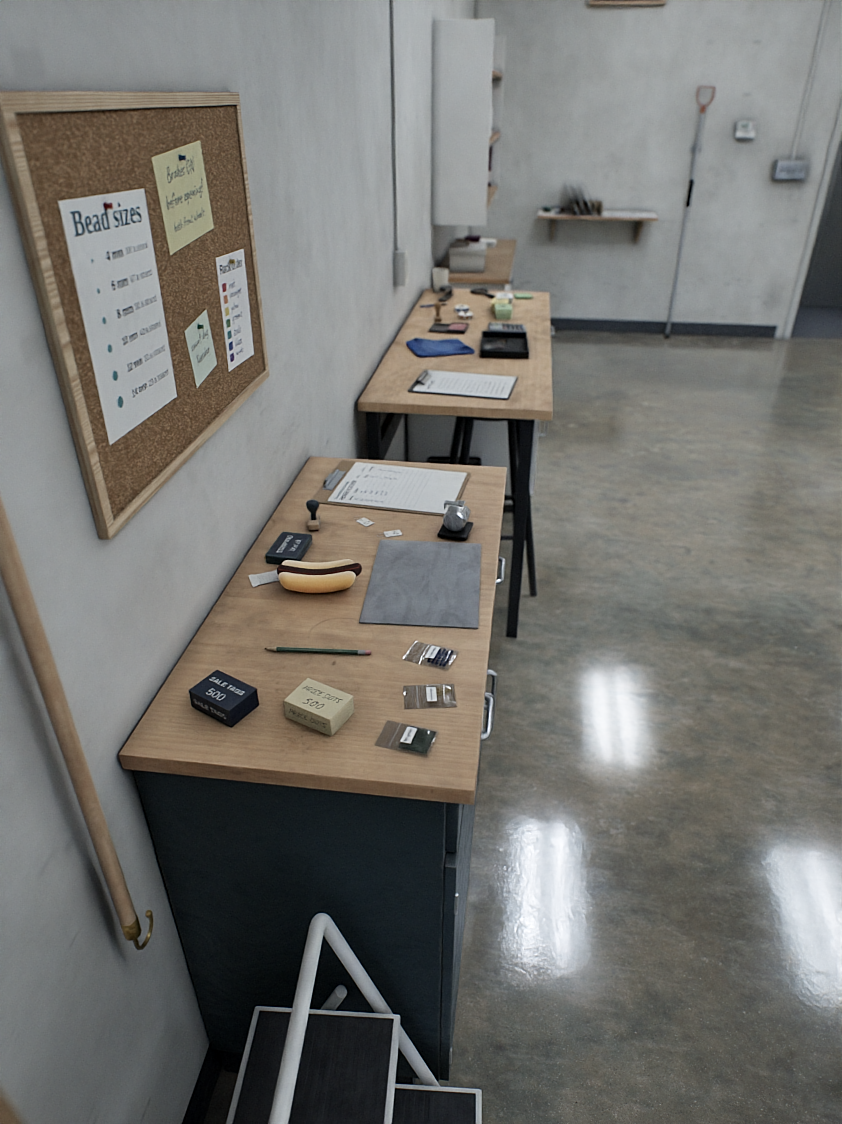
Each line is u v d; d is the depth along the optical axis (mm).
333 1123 1060
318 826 1081
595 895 1855
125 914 1005
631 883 1883
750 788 2143
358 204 2204
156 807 1105
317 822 1076
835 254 6766
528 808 2080
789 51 5130
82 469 895
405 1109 1270
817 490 3758
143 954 1153
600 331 6236
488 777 2174
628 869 1917
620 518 3503
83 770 871
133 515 996
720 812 2071
